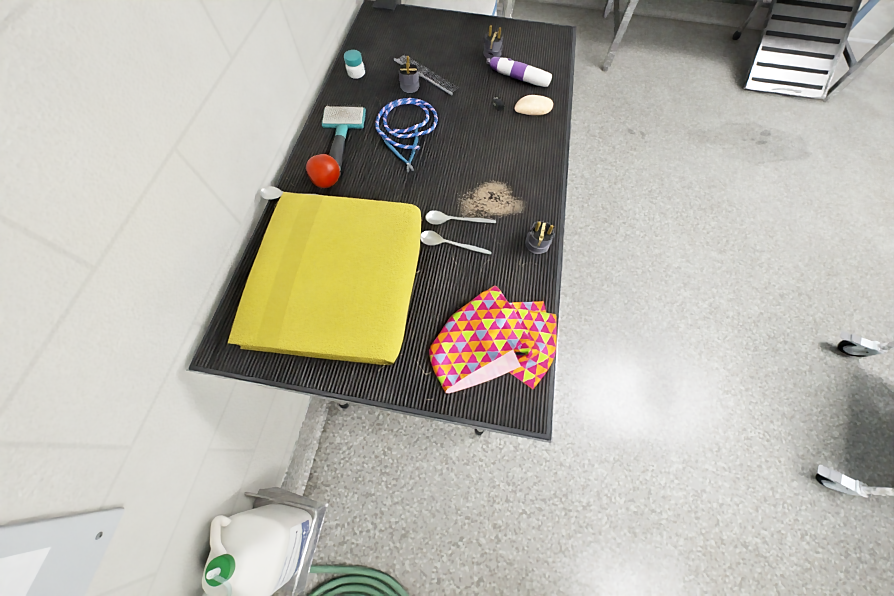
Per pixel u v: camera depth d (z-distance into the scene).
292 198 0.705
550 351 0.627
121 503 0.565
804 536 1.221
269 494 0.981
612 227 1.717
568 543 1.202
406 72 0.854
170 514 0.674
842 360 1.472
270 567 0.751
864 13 2.209
